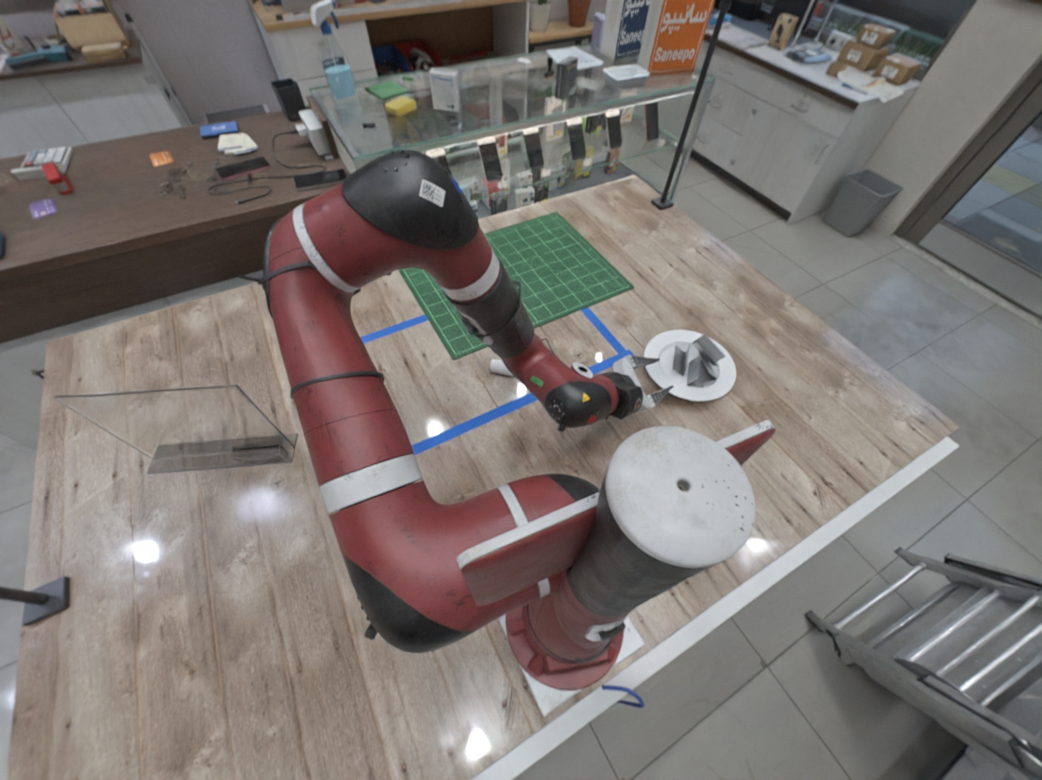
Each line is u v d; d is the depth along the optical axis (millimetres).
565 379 731
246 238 1231
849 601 1486
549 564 325
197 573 766
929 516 1674
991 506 1708
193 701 661
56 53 1857
